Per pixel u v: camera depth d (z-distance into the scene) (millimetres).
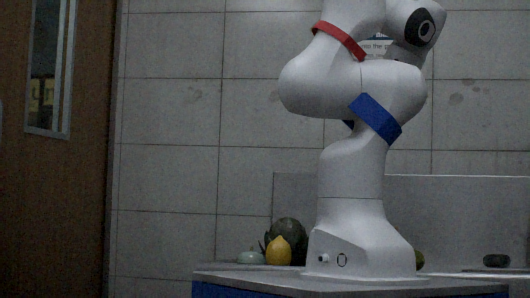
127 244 2866
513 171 2665
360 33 1693
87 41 2781
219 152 2849
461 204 2658
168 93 2909
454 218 2656
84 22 2758
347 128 2781
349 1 1690
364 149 1649
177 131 2886
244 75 2868
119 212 2886
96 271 2842
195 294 1704
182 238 2834
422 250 2661
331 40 1677
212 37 2906
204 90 2887
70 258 2652
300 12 2861
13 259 2306
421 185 2689
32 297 2406
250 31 2884
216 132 2860
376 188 1655
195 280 1712
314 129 2801
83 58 2753
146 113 2915
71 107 2670
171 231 2844
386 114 1662
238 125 2849
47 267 2501
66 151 2635
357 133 1679
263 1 2890
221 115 2865
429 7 2207
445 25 2766
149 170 2886
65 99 2649
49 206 2521
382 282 1523
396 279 1549
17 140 2338
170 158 2878
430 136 2728
